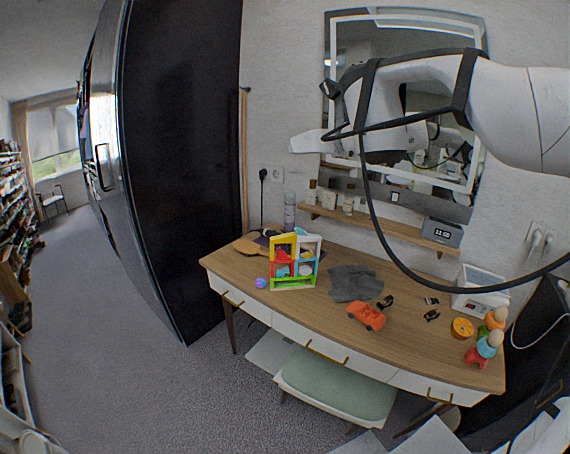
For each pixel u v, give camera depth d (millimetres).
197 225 992
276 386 926
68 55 1191
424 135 302
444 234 550
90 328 1044
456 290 154
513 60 239
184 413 711
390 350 419
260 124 953
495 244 498
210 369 994
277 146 942
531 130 76
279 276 626
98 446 338
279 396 869
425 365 357
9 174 1149
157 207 792
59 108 2296
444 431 238
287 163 942
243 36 809
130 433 503
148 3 402
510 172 404
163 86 637
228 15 690
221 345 1162
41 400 356
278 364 1040
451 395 302
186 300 1040
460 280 517
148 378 852
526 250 407
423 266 709
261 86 871
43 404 343
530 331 310
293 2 599
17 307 782
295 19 638
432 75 169
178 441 552
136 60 504
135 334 1119
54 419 312
